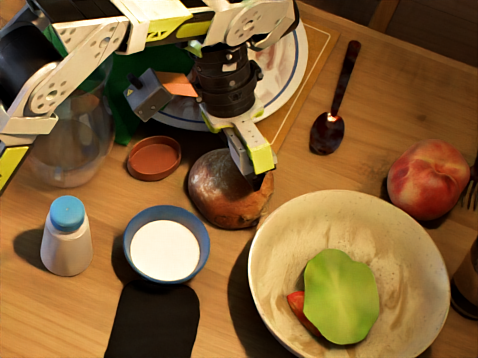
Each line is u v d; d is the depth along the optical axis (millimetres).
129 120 1238
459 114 1265
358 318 1101
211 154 1174
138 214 1143
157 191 1206
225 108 1083
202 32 937
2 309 1132
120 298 1138
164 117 1223
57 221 1064
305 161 1230
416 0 2309
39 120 875
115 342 1114
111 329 1123
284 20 1028
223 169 1152
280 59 1275
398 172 1151
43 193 1202
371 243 1149
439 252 1089
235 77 1057
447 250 1178
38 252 1165
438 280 1086
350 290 1119
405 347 1077
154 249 1148
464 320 1138
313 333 1111
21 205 1194
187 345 1114
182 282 1119
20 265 1157
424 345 1040
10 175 924
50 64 834
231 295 1145
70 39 812
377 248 1147
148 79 1072
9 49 843
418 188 1134
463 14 2292
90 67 858
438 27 2274
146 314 1129
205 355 1111
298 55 1271
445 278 1075
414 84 1285
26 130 877
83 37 821
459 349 1122
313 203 1129
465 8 2300
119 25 834
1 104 879
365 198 1121
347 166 1228
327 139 1242
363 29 1324
